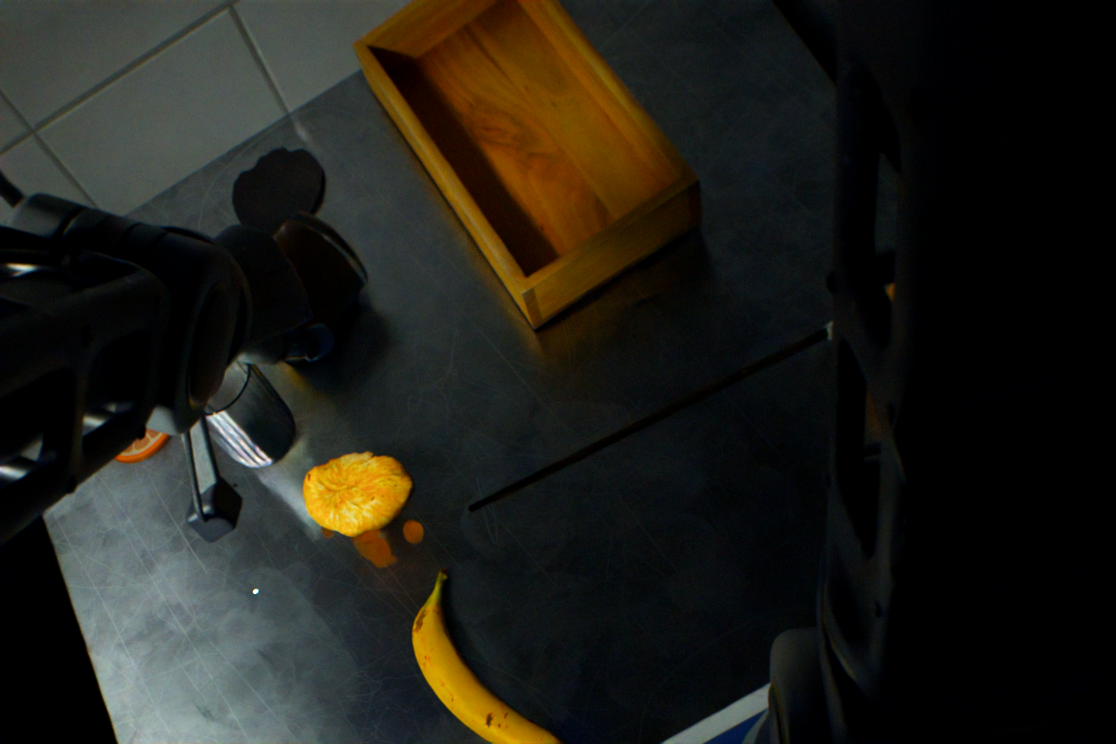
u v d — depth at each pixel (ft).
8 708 5.333
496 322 2.811
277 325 1.728
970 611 0.914
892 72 0.625
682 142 2.765
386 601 2.732
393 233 2.965
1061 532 0.866
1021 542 0.875
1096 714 1.016
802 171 2.651
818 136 2.658
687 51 2.817
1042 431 0.782
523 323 2.787
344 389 2.904
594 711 2.514
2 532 0.877
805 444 2.503
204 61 2.997
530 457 2.701
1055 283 0.688
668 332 2.664
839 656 1.081
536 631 2.598
